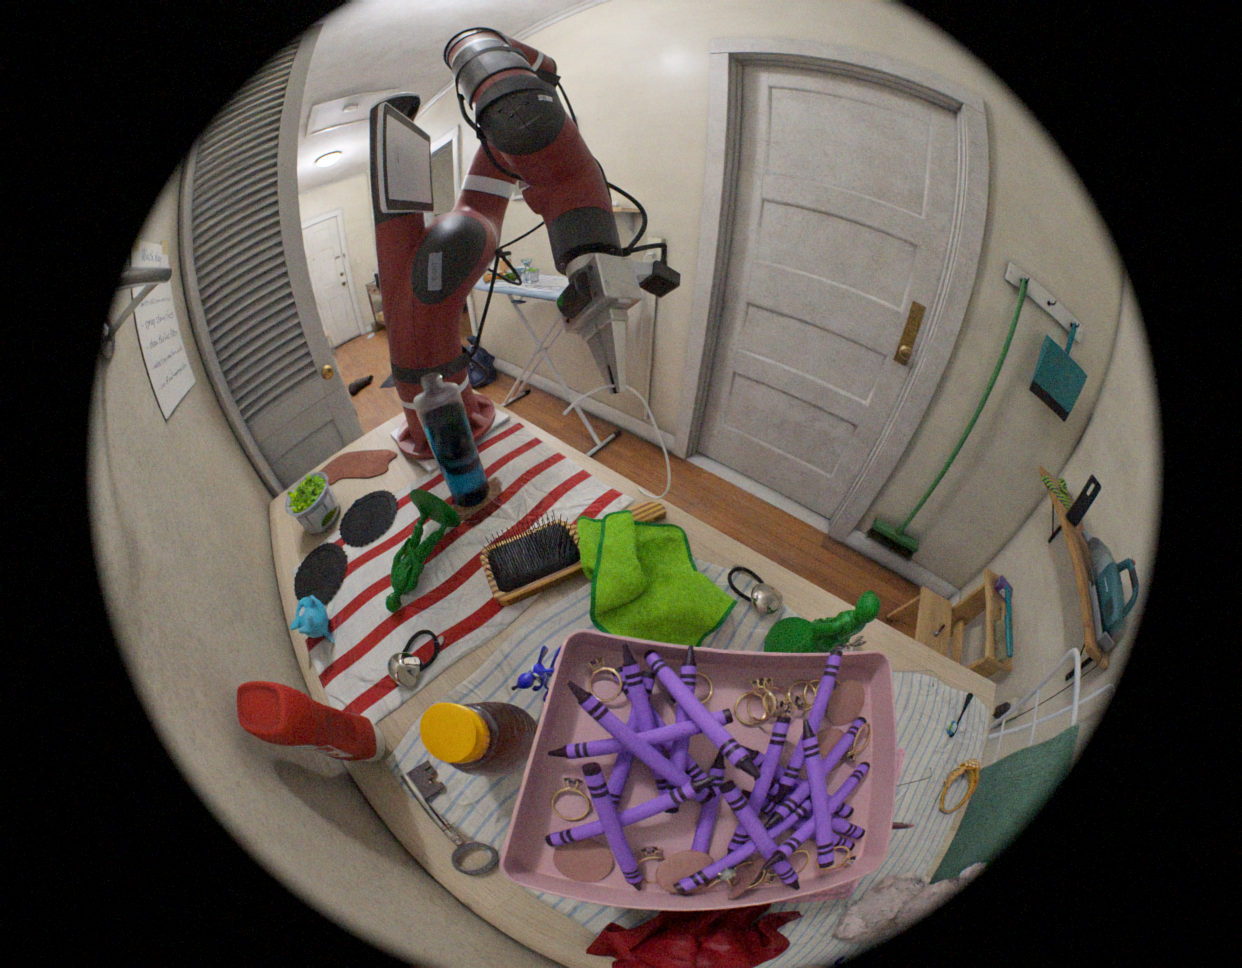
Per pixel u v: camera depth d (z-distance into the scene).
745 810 0.088
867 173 0.626
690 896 0.059
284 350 0.444
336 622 0.291
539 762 0.121
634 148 1.007
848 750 0.116
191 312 0.155
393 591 0.341
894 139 0.458
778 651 0.298
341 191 2.342
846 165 0.657
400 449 0.526
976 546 0.891
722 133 0.772
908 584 1.199
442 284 0.370
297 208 0.299
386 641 0.291
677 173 0.996
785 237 0.991
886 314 0.890
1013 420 0.611
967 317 0.616
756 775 0.084
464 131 1.363
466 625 0.324
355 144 1.426
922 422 0.921
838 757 0.108
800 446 1.453
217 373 0.274
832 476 1.398
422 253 0.342
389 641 0.292
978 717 0.167
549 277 1.568
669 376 1.632
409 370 0.434
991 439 0.714
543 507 0.461
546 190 0.282
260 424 0.440
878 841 0.054
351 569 0.353
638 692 0.137
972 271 0.511
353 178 2.355
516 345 2.327
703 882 0.063
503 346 2.447
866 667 0.154
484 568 0.362
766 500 1.628
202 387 0.221
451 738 0.135
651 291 0.404
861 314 0.960
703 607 0.321
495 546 0.386
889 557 1.253
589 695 0.124
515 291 1.358
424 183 0.344
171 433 0.116
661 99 0.783
